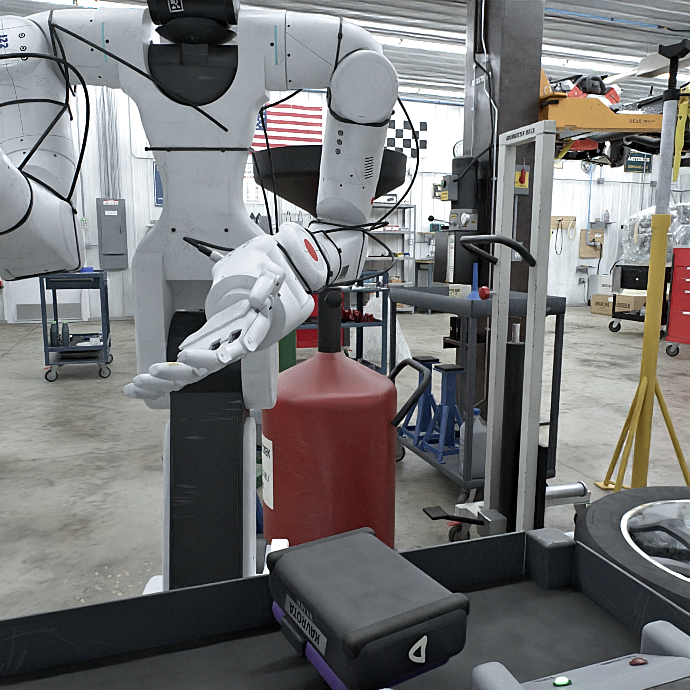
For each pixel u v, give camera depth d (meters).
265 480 1.763
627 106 4.121
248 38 0.804
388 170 1.571
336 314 1.745
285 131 9.778
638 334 8.069
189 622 0.421
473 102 3.814
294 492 1.671
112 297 9.328
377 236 10.582
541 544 0.487
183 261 0.880
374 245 10.590
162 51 0.828
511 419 1.944
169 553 0.907
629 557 1.207
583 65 8.341
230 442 0.912
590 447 3.429
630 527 1.389
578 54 8.129
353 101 0.844
